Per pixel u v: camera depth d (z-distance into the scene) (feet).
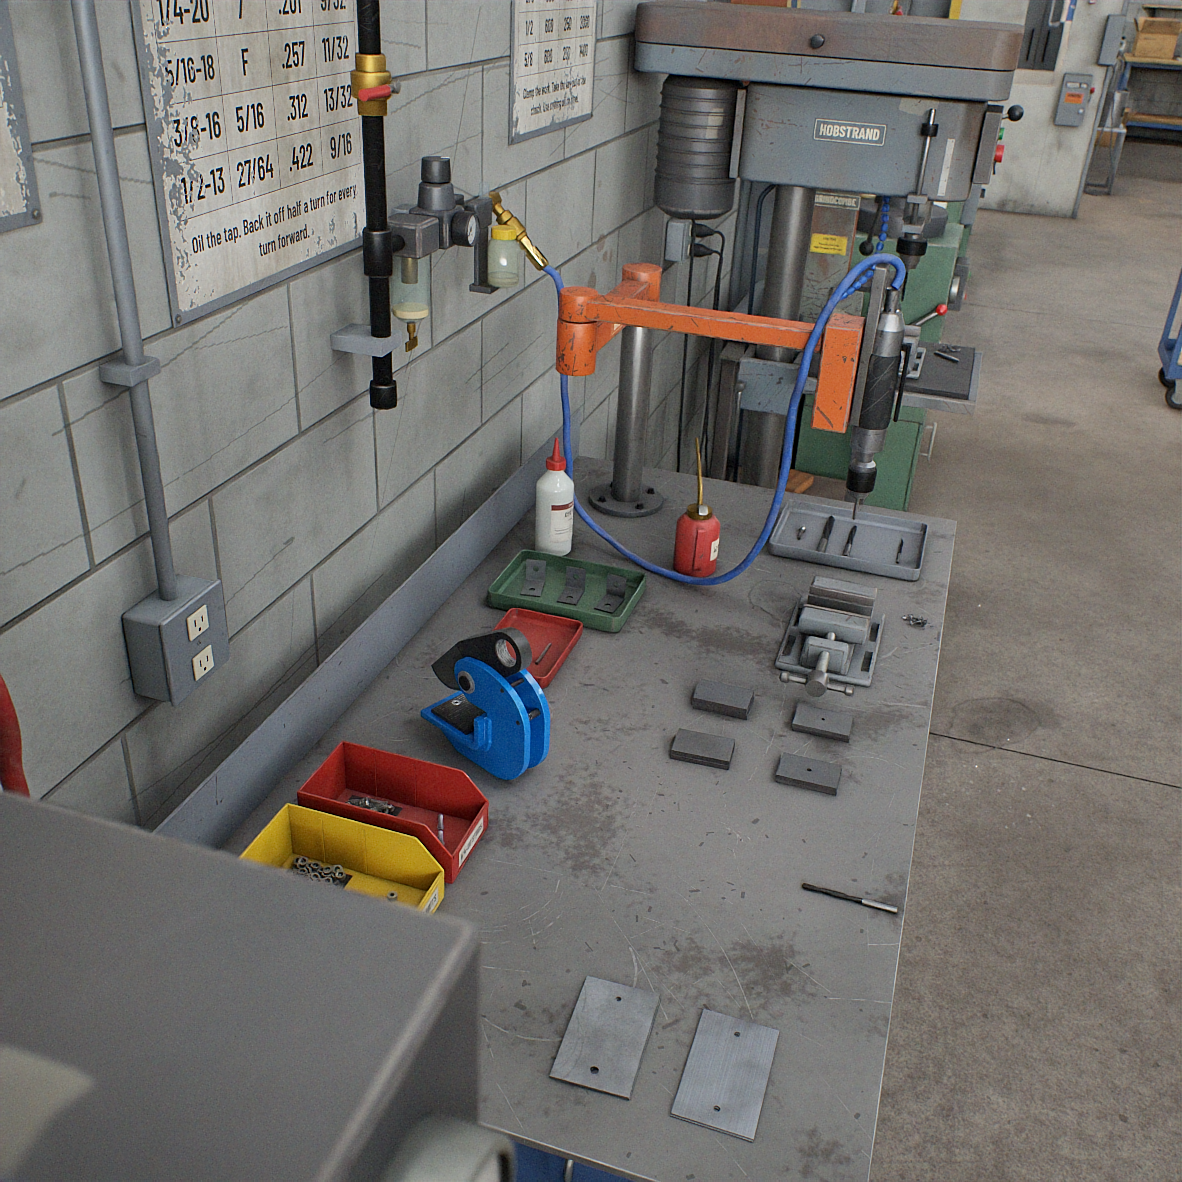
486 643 4.670
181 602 4.213
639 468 7.110
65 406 3.670
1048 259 26.790
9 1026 0.912
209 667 4.379
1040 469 15.737
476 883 4.318
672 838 4.587
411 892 4.244
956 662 11.341
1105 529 14.172
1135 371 19.737
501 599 6.018
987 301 23.262
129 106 3.683
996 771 9.855
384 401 5.258
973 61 7.433
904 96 7.807
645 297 6.502
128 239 3.796
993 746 10.167
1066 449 16.429
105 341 3.786
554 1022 3.785
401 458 6.075
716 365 13.802
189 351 4.213
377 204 4.861
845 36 7.595
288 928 1.015
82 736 4.060
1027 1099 7.036
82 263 3.620
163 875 1.063
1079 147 30.444
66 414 3.681
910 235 8.431
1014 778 9.783
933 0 28.260
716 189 8.561
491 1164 1.005
